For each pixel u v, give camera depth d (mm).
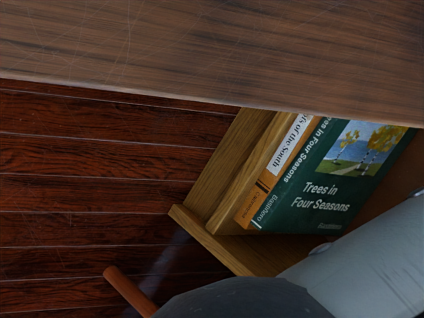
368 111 445
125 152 1665
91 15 323
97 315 1893
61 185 1626
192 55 360
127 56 342
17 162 1540
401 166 1887
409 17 421
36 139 1533
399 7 413
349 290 88
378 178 1863
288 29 382
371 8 403
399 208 96
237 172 1765
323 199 1799
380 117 454
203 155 1786
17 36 311
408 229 92
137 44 342
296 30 385
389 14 412
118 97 1579
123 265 1846
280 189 1726
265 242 1842
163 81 360
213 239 1764
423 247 90
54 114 1524
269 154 1727
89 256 1775
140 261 1868
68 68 331
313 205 1792
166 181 1772
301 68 400
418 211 94
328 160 1733
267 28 374
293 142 1705
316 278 90
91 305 1864
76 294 1819
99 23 327
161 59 353
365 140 1761
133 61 345
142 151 1688
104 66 339
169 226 1855
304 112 420
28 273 1709
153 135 1679
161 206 1806
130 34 337
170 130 1696
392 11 412
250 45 375
